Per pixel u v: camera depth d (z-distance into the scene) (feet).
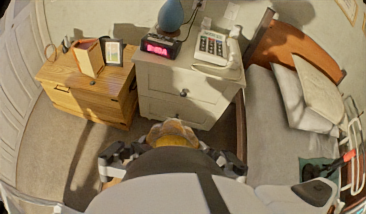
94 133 3.287
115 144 0.499
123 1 2.353
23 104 2.421
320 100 1.662
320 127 1.904
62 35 2.954
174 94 2.546
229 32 2.788
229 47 2.322
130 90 2.940
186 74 2.101
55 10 2.120
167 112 3.056
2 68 0.930
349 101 3.188
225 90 2.252
